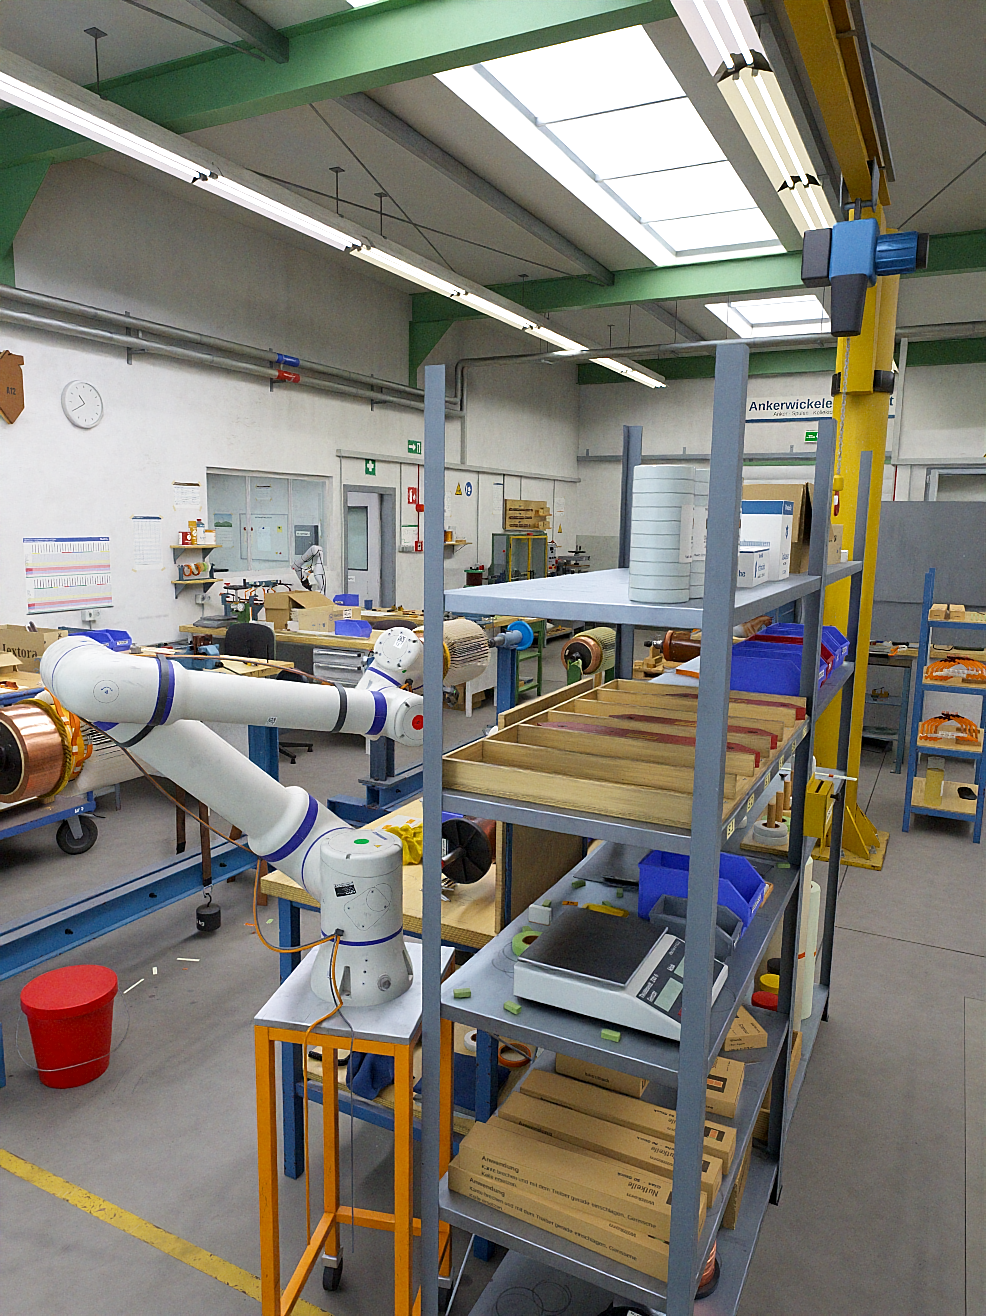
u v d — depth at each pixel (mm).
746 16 3672
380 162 6346
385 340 9773
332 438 9106
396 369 10005
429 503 1472
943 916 4146
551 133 6467
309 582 8978
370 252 6980
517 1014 1564
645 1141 1768
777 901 2048
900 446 9206
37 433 6225
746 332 12368
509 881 2020
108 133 4834
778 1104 2373
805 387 13159
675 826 1391
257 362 8066
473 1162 1671
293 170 6520
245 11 4413
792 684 2262
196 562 7624
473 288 8274
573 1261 1544
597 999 1529
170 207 7067
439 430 1446
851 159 3632
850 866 4731
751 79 4240
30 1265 2149
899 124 5609
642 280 8975
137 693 1470
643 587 1379
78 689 1434
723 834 1392
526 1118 1830
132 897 3511
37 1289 2083
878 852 4870
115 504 6847
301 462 8714
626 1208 1547
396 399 9760
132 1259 2171
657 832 1372
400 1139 1628
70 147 5412
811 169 5251
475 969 1718
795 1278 2147
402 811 2848
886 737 6525
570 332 10346
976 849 5009
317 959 1752
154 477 7154
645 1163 1714
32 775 2974
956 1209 2372
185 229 7217
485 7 4193
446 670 5135
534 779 1492
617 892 2058
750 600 1448
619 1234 1537
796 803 2249
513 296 9613
